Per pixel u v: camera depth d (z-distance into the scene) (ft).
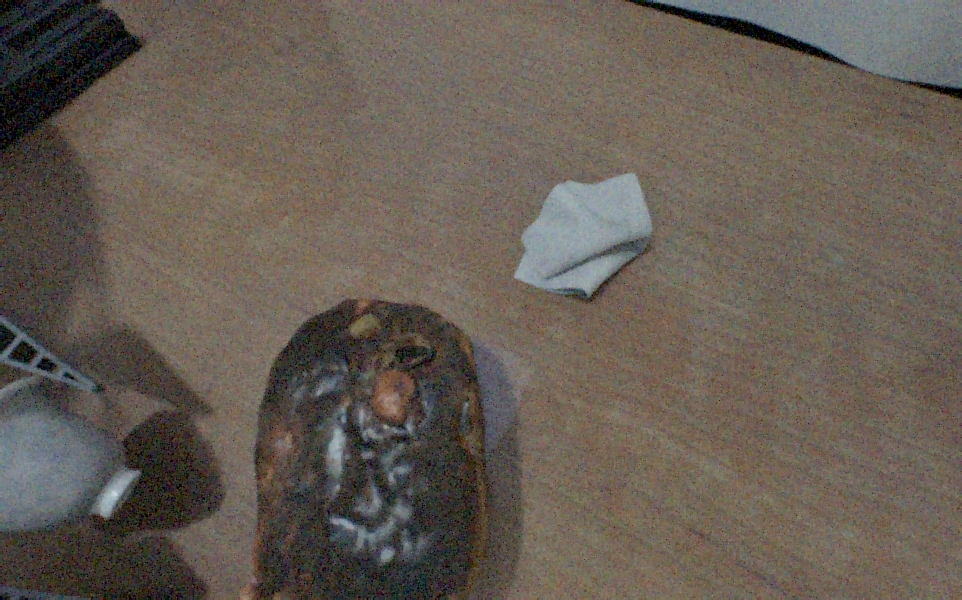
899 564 0.836
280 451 0.675
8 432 0.645
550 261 1.085
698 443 0.942
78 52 1.436
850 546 0.851
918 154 1.280
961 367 1.000
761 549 0.853
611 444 0.945
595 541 0.866
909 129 1.324
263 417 0.712
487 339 1.059
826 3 1.403
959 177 1.239
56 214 1.262
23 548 0.885
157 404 1.009
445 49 1.544
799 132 1.330
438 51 1.541
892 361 1.010
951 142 1.297
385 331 0.779
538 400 0.991
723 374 1.007
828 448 0.931
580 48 1.529
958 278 1.100
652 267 1.136
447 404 0.702
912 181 1.237
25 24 1.454
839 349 1.026
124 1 1.723
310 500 0.637
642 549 0.857
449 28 1.596
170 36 1.617
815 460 0.921
